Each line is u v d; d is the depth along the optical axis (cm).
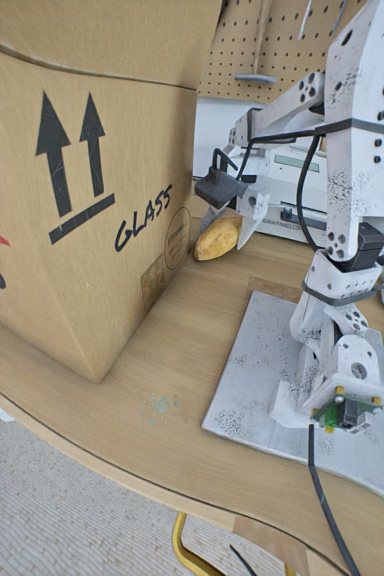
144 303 25.6
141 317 25.8
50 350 20.1
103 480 75.0
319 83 12.2
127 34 10.2
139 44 11.2
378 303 30.2
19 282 14.0
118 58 10.5
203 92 51.9
